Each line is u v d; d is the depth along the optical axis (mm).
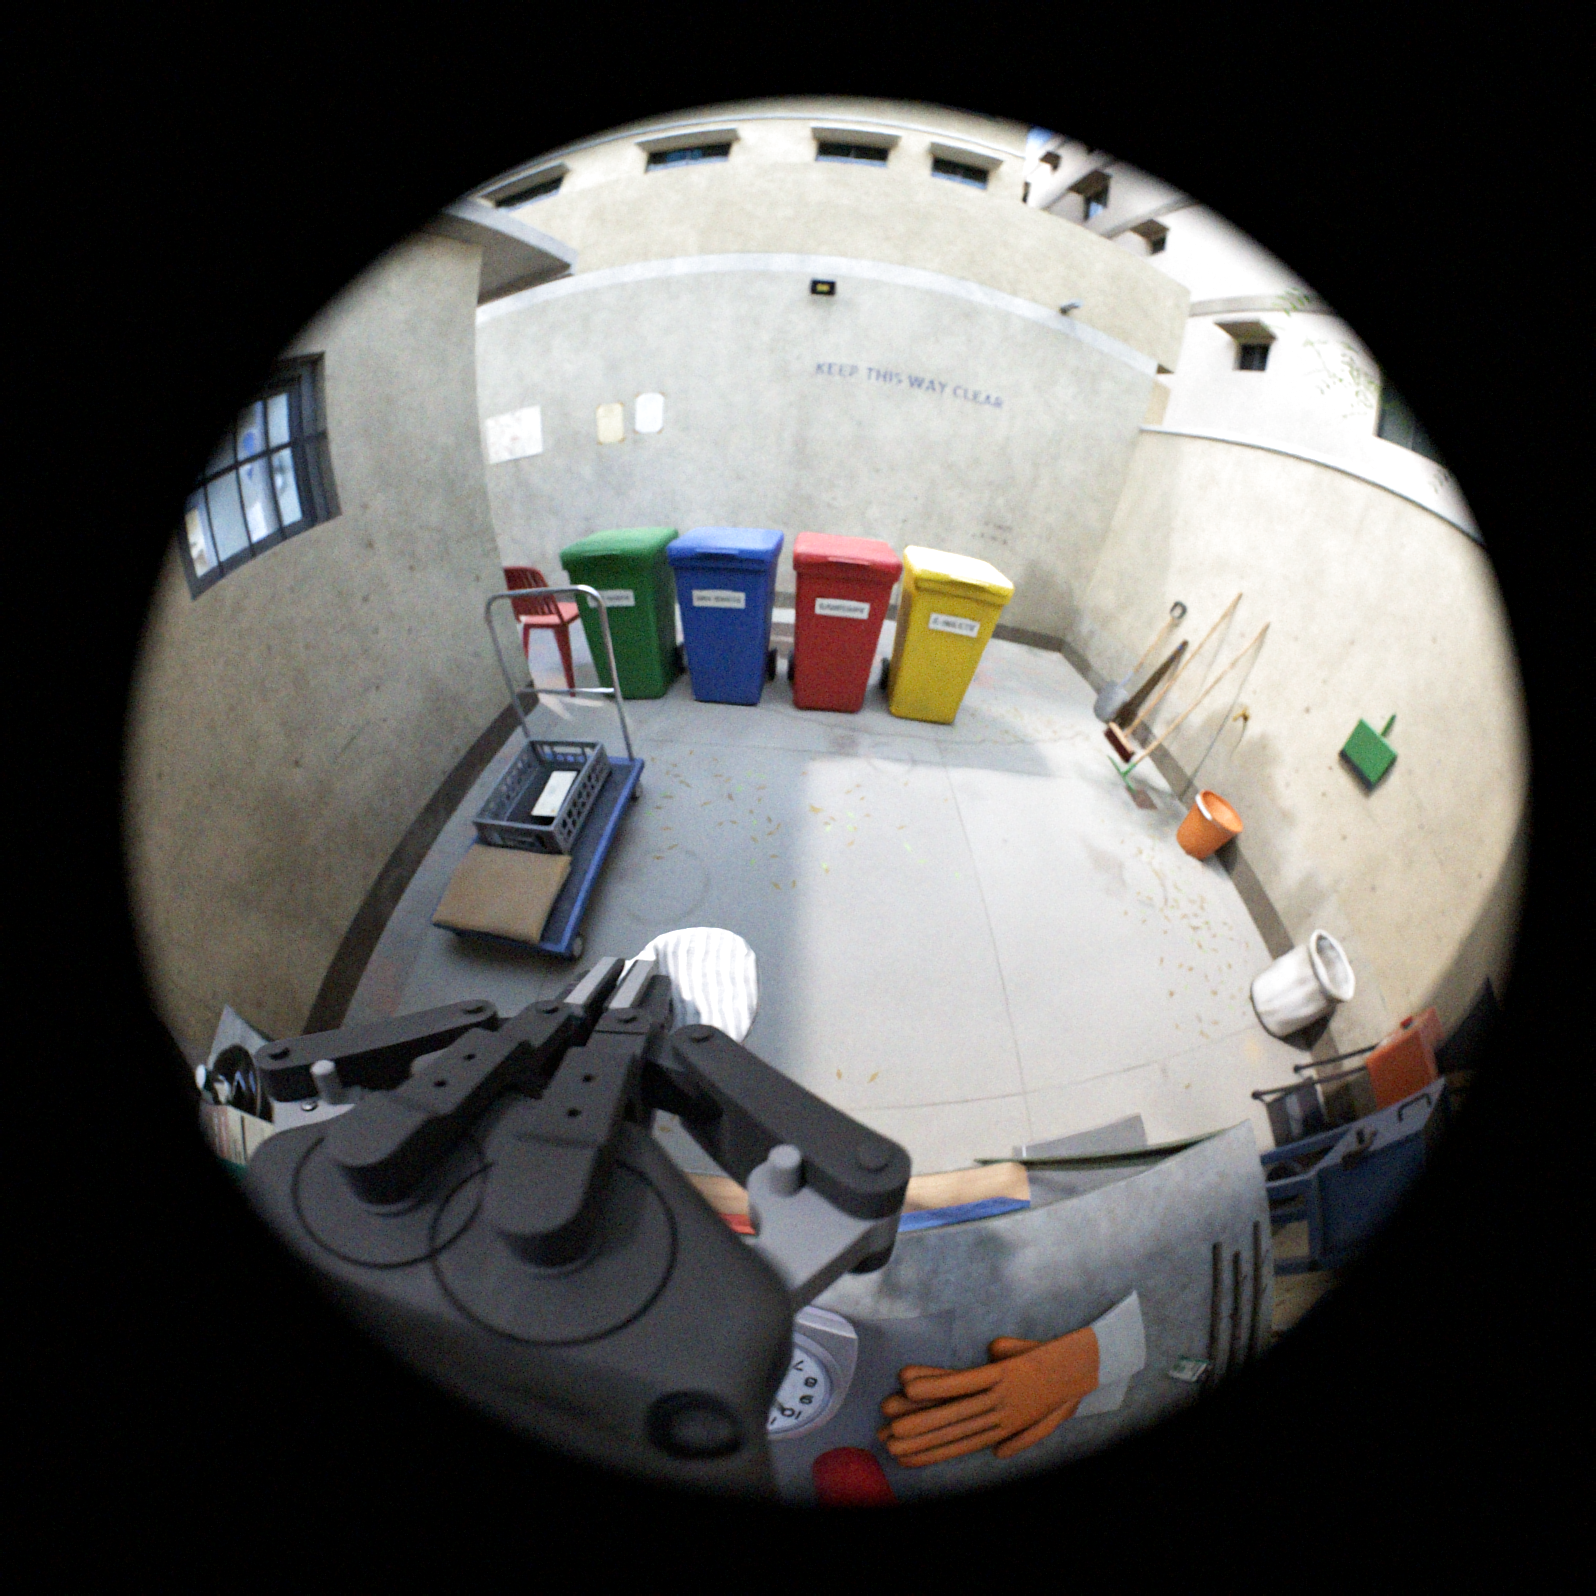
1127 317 1317
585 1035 87
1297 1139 693
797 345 1834
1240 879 1614
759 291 1515
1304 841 1236
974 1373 119
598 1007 95
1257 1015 1118
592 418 2067
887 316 1661
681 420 2183
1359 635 858
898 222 1082
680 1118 76
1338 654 996
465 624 1360
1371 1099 525
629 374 1870
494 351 1449
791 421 2246
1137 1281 170
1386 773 794
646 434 2227
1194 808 1742
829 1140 52
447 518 1064
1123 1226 217
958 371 1923
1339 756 1036
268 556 380
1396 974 623
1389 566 595
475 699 1527
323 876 760
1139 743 2522
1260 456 1105
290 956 585
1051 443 2221
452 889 982
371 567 789
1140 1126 829
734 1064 72
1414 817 646
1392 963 658
